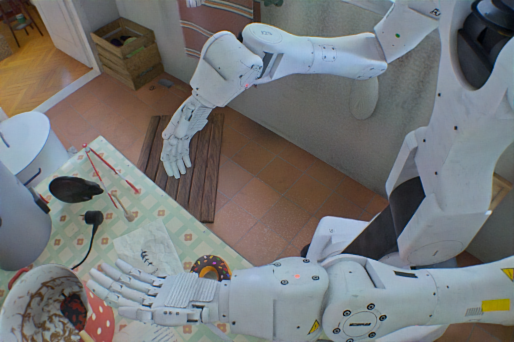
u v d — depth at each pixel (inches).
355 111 51.71
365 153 62.45
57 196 28.97
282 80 64.94
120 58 87.01
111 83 94.99
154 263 26.75
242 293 13.77
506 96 11.24
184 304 13.94
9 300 19.89
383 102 51.46
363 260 15.94
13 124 41.10
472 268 15.53
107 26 89.46
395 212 26.59
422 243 22.63
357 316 13.08
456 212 18.95
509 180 42.38
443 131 17.90
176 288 15.03
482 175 18.08
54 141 42.54
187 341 22.87
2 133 39.99
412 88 45.74
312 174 71.34
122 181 32.22
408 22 21.07
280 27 55.55
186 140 25.68
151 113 85.15
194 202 65.91
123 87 93.21
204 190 69.52
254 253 60.60
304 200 67.36
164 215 29.71
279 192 68.75
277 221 64.59
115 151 34.78
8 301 19.79
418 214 21.66
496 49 12.33
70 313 22.85
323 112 63.12
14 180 23.53
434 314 13.96
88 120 84.93
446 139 17.57
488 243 52.89
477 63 13.36
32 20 115.60
